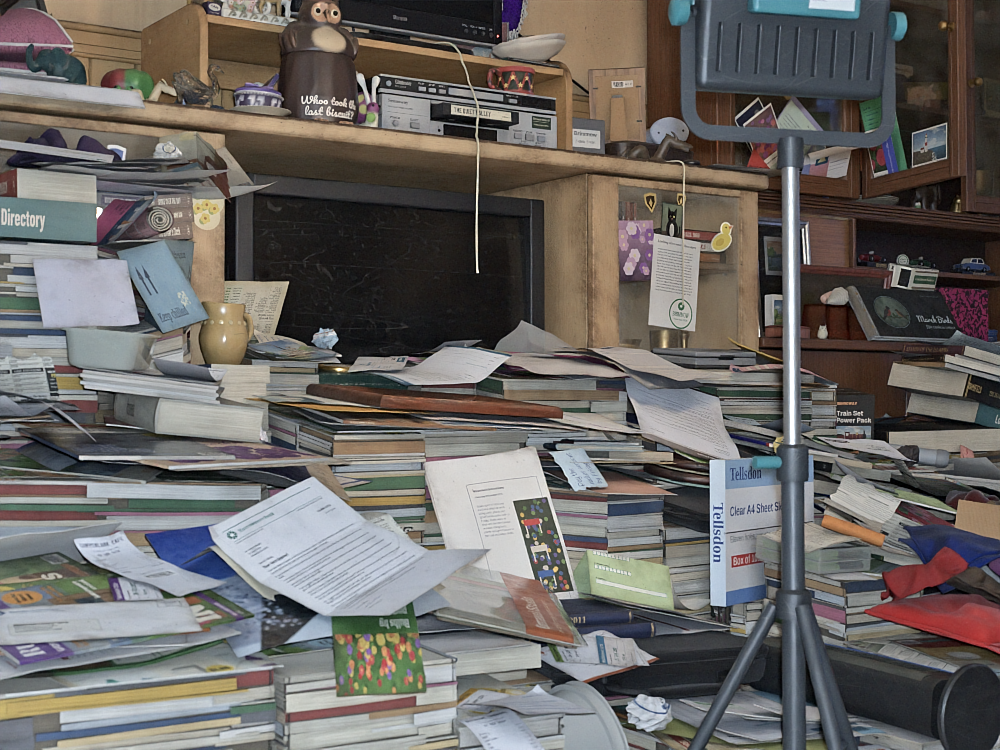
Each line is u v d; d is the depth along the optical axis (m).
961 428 3.553
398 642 1.750
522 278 3.291
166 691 1.642
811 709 2.255
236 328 2.610
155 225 2.421
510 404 2.627
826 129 4.122
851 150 4.016
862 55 1.878
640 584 2.502
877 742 2.205
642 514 2.667
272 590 1.836
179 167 2.587
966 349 3.531
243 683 1.698
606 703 2.087
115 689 1.612
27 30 2.688
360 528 1.975
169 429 2.174
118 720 1.616
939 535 2.487
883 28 1.880
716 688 2.247
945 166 3.679
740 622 2.541
